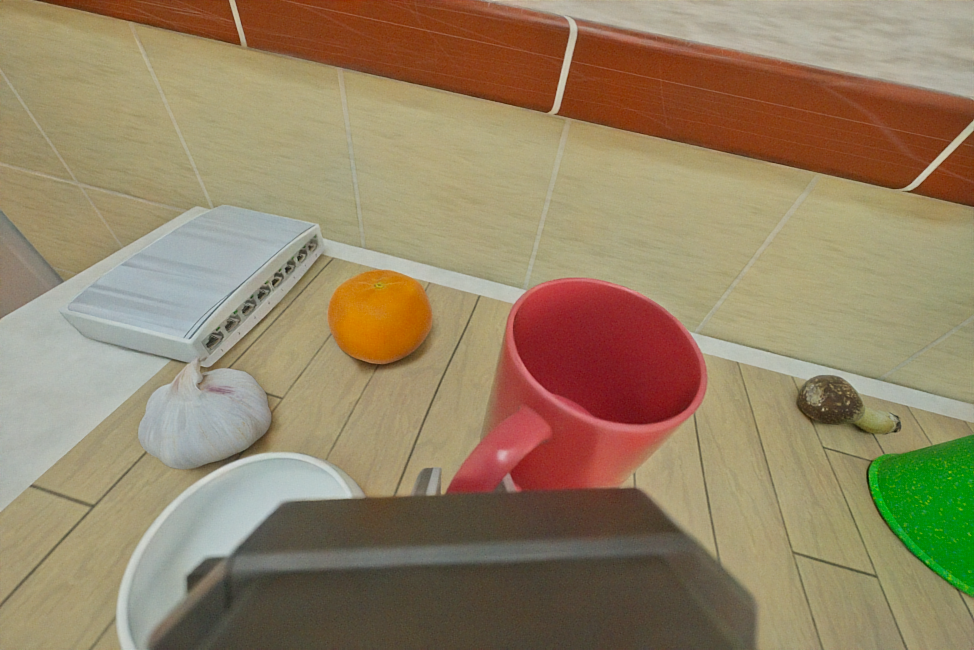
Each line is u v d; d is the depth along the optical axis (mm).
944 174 199
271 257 254
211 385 175
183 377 169
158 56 262
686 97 202
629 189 250
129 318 211
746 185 232
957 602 191
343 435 210
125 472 183
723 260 269
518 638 54
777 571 190
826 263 253
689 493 213
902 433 264
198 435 166
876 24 180
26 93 310
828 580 191
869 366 301
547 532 77
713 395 265
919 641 177
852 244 241
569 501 90
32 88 305
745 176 229
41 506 169
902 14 176
